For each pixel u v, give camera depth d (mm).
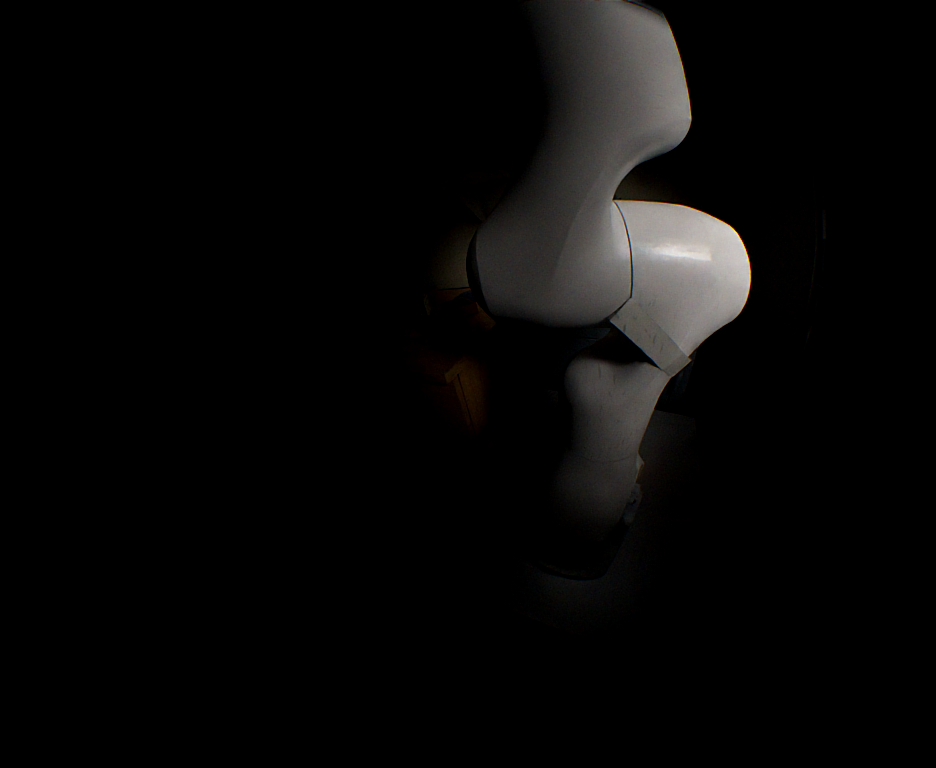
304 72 397
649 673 309
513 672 468
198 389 680
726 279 100
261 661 463
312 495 1206
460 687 450
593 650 455
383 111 559
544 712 325
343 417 1298
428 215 853
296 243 911
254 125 452
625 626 186
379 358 617
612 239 122
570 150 80
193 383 658
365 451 1437
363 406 1404
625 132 58
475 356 577
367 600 747
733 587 370
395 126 610
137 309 384
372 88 477
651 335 148
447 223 843
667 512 282
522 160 107
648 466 353
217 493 761
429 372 498
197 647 387
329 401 1211
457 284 1013
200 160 353
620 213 121
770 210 148
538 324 193
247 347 845
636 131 55
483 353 607
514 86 67
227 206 574
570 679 399
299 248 932
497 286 172
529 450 456
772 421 255
